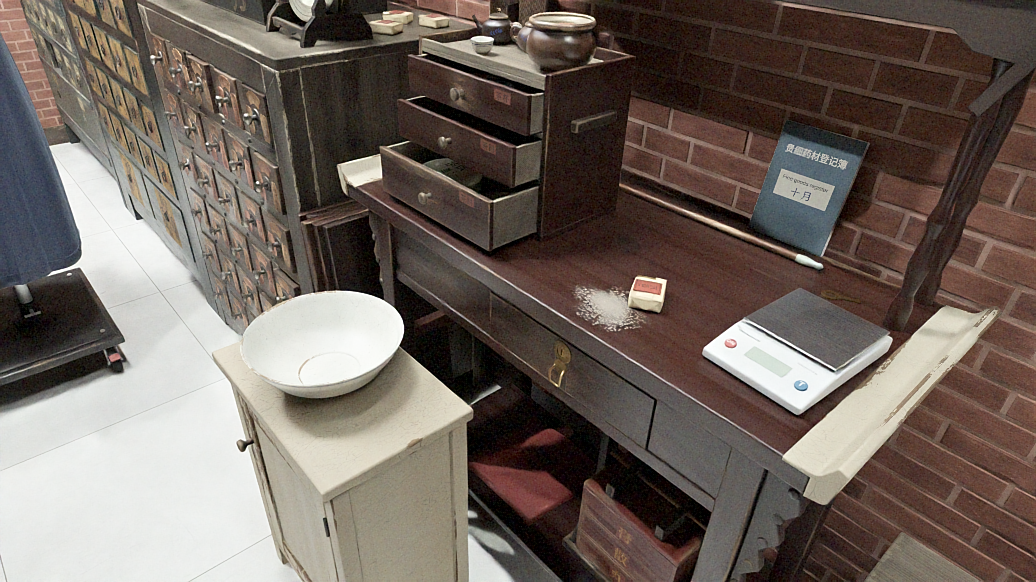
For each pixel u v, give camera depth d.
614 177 1.056
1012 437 0.909
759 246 1.004
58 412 1.780
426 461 1.031
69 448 1.673
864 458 0.612
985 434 0.934
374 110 1.302
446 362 1.568
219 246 1.851
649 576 1.097
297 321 1.110
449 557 1.206
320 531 1.020
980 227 0.850
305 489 1.020
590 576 1.229
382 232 1.184
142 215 2.622
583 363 0.882
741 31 1.003
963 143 0.703
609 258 0.964
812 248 0.989
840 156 0.938
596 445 1.662
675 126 1.150
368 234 1.306
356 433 0.966
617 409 0.861
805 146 0.972
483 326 1.052
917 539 1.076
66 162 3.229
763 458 0.663
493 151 0.916
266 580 1.382
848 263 1.000
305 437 0.956
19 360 1.760
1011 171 0.806
